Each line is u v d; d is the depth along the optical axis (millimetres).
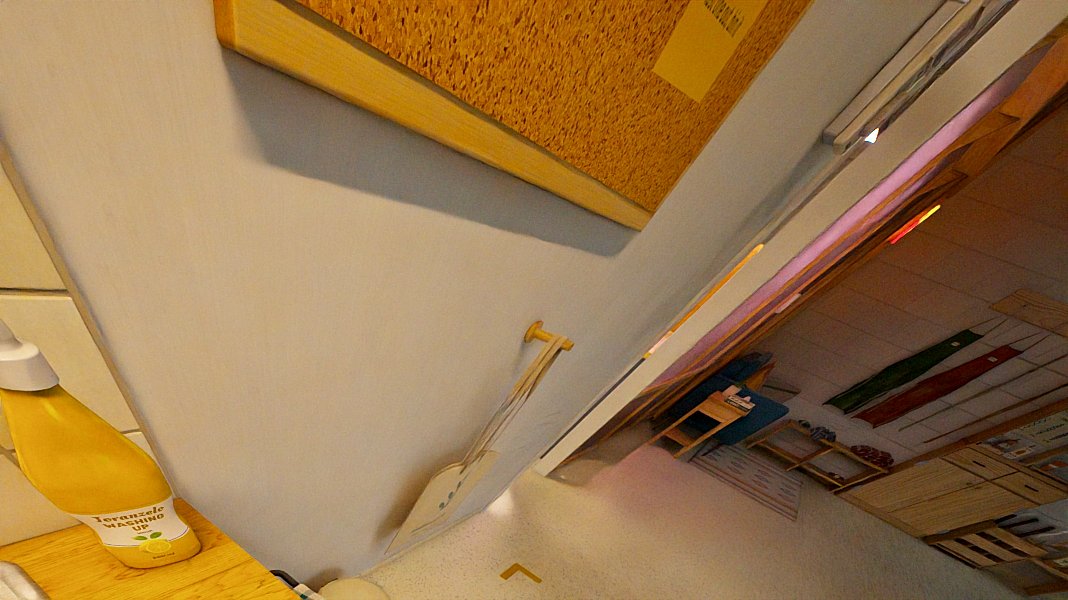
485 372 556
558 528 2032
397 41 171
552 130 259
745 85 341
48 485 190
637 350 1015
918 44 473
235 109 167
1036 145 2256
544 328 550
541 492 2229
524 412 863
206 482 379
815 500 3509
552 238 382
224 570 327
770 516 2959
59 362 204
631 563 2008
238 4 136
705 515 2644
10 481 245
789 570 2456
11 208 149
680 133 343
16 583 269
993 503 3137
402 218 262
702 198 504
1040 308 2574
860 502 3682
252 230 212
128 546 265
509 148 252
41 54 128
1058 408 2691
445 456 785
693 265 708
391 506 859
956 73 880
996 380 2876
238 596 315
